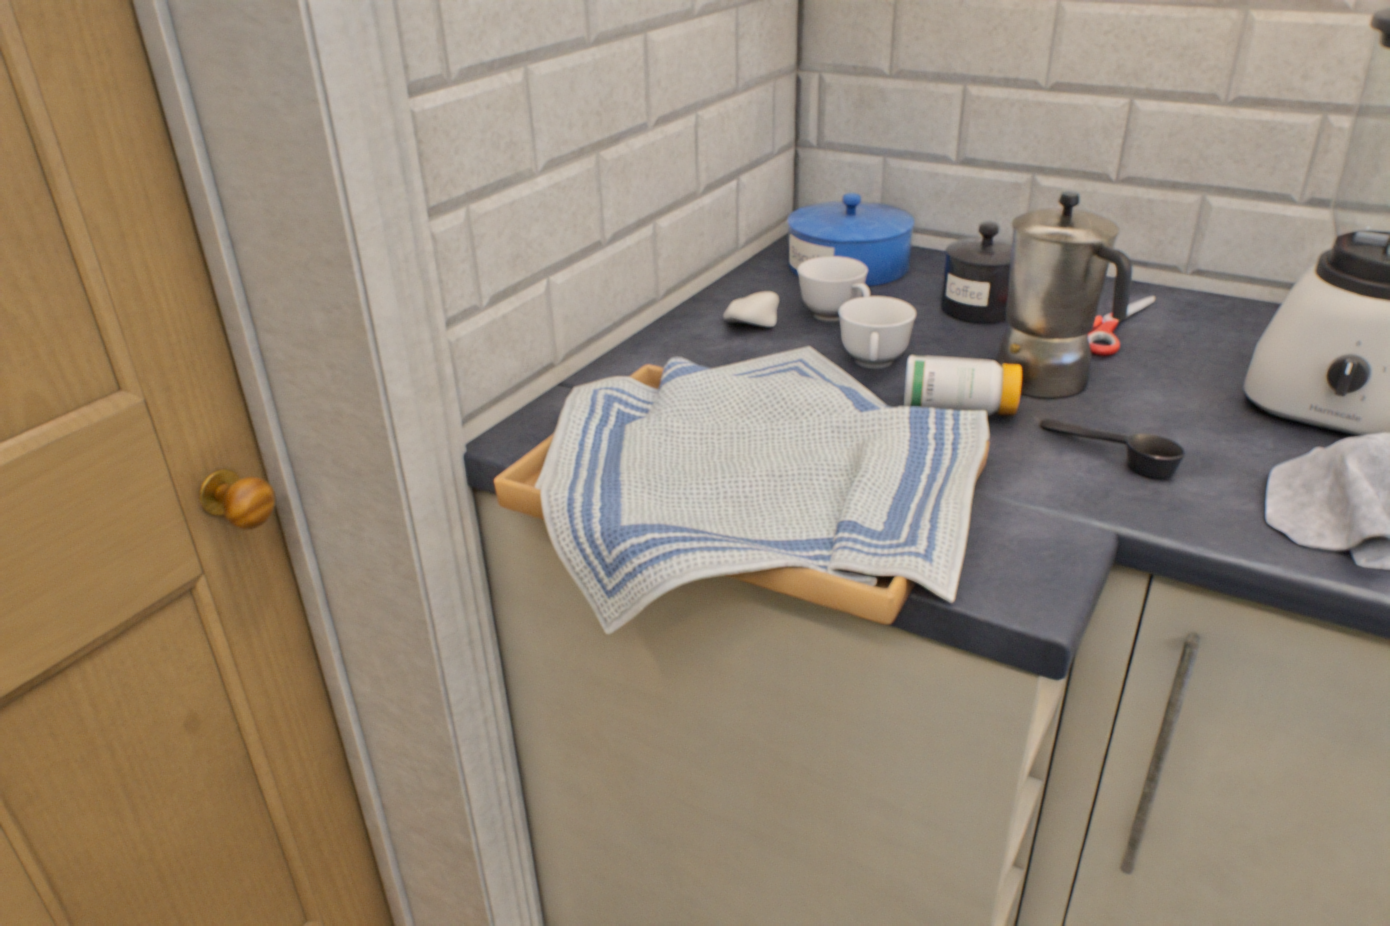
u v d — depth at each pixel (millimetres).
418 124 903
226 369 1031
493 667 1185
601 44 1100
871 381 1156
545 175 1073
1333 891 982
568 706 1175
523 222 1056
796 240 1408
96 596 971
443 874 1363
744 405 1068
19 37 800
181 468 1015
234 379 1041
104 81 861
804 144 1550
